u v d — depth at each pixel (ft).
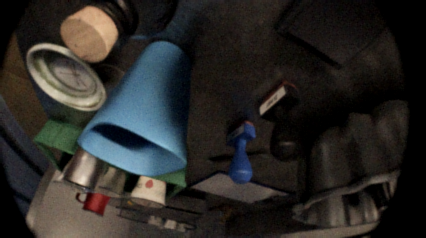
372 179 0.392
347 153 0.523
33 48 0.493
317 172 0.585
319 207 0.905
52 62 0.597
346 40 0.404
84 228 3.802
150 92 0.360
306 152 0.757
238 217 2.503
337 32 0.394
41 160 11.187
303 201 0.639
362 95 0.572
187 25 0.477
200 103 0.718
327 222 0.890
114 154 0.449
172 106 0.388
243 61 0.543
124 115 0.298
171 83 0.418
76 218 3.843
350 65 0.494
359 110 0.629
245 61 0.542
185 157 0.365
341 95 0.588
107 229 3.991
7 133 7.156
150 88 0.366
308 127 0.749
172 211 1.669
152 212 1.918
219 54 0.535
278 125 0.528
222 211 2.108
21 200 9.273
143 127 0.308
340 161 0.530
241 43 0.498
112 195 1.074
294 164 1.033
